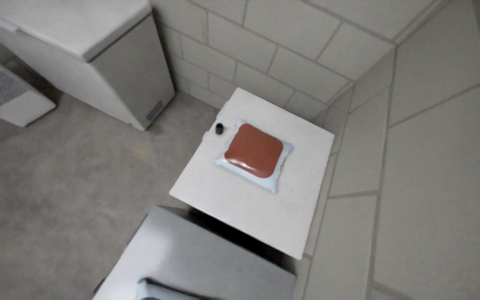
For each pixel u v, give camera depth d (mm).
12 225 1172
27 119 1375
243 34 985
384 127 561
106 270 1169
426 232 321
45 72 1259
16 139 1367
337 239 516
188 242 581
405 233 354
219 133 724
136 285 508
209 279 553
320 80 1021
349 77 933
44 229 1193
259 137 702
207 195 646
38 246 1155
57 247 1170
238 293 553
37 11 820
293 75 1071
